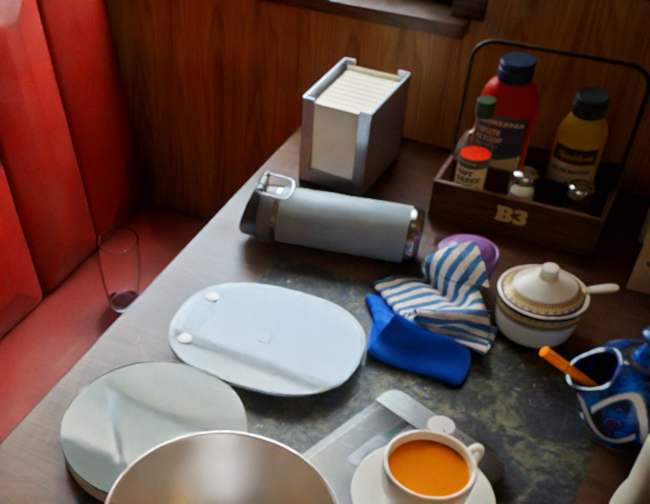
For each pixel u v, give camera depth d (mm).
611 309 1218
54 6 1577
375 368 1167
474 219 1351
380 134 1384
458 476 944
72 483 1068
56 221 1713
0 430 1525
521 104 1300
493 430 1084
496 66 1423
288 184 1467
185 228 1904
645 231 1294
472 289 1196
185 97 1790
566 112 1410
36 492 1062
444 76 1479
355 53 1537
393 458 966
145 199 2031
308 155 1428
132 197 1901
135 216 1948
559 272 1149
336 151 1400
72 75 1659
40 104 1596
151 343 1226
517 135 1332
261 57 1640
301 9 1539
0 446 1115
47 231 1703
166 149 1903
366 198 1428
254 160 1797
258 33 1613
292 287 1288
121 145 1821
